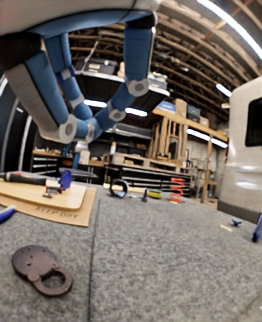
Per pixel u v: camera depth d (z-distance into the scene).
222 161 5.269
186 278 0.114
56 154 3.102
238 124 1.352
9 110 0.944
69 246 0.159
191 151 5.261
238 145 1.331
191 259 0.158
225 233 0.246
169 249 0.191
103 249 0.169
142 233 0.248
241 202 1.151
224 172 1.545
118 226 0.265
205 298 0.073
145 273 0.127
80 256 0.144
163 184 2.265
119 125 3.839
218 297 0.068
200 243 0.208
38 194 0.305
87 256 0.148
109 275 0.115
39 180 0.387
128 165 1.837
